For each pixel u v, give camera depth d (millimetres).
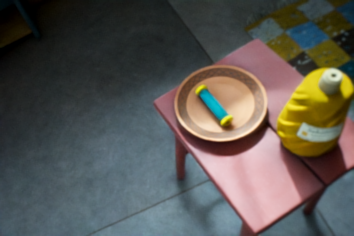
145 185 1166
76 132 1338
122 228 1117
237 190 624
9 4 1705
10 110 1478
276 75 714
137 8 1579
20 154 1356
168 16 1507
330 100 483
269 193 607
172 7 1530
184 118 700
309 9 1329
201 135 670
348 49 1203
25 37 1681
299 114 536
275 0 1402
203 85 711
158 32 1476
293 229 985
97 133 1312
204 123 698
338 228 955
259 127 670
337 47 1218
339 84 474
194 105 723
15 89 1530
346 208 973
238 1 1449
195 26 1441
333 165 600
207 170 659
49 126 1385
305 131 543
